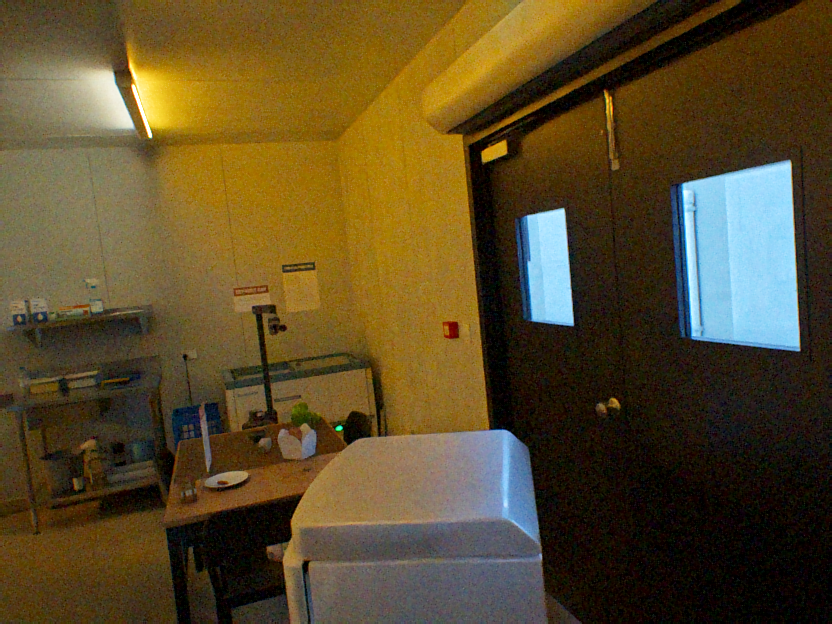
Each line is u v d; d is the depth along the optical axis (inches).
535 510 62.63
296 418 130.40
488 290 114.12
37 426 161.98
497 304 114.33
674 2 60.71
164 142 186.89
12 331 180.23
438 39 119.22
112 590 129.06
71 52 111.38
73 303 185.09
